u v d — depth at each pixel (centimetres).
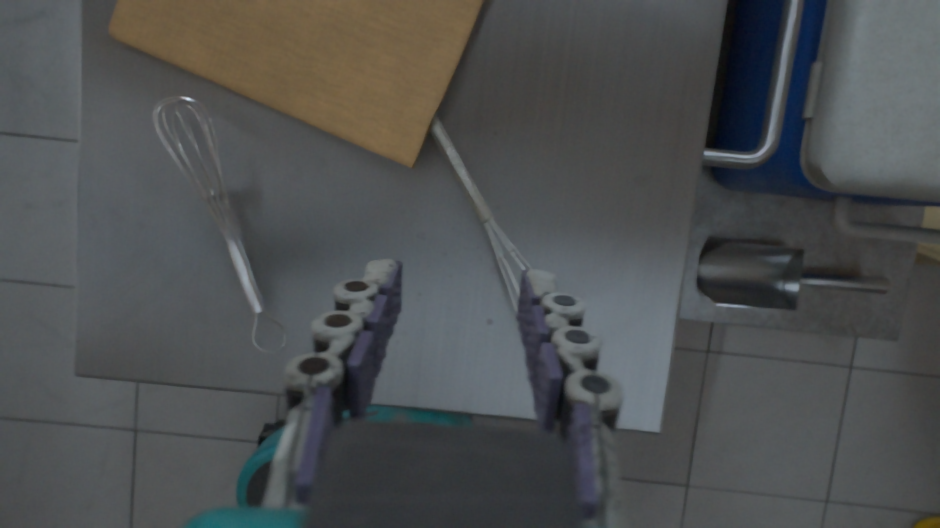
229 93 36.5
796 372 126.3
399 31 35.5
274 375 38.6
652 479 129.5
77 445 129.6
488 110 36.5
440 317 38.1
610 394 14.0
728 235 77.1
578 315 18.3
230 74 35.9
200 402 128.3
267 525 8.1
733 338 125.5
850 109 48.6
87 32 36.1
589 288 37.8
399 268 20.9
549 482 6.5
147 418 128.8
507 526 5.9
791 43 37.4
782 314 78.3
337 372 14.1
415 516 5.9
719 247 75.1
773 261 76.7
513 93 36.3
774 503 129.9
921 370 126.0
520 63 36.1
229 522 8.2
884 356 125.7
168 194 37.3
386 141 35.8
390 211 37.3
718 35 35.8
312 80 35.9
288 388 14.0
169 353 38.5
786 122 56.0
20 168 122.5
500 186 37.0
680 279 37.6
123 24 35.6
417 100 35.5
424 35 35.4
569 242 37.4
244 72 35.9
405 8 35.3
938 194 50.2
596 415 13.4
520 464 6.7
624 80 36.2
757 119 63.2
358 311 17.3
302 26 35.5
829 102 49.6
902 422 127.4
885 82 48.1
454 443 7.0
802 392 126.8
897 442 128.0
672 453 128.8
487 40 36.0
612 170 36.8
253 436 129.1
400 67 35.6
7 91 120.6
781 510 130.1
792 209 76.6
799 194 69.0
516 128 36.6
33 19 118.9
